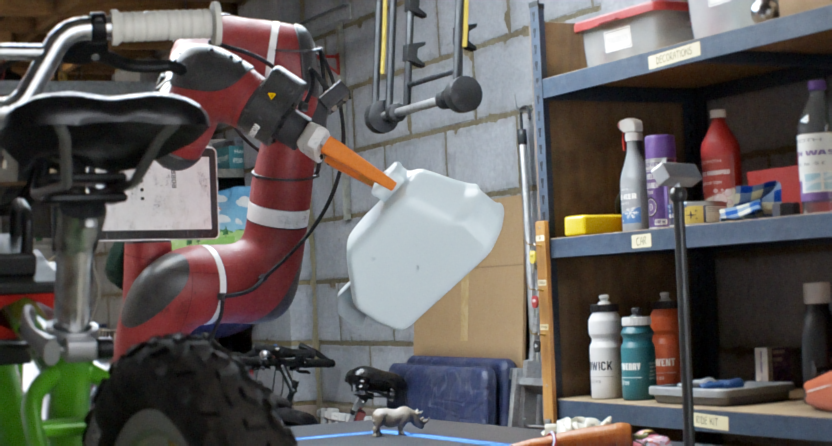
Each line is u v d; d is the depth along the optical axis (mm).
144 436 884
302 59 2703
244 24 2704
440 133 5091
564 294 3684
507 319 4657
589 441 2808
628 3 3934
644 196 3450
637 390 3429
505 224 4693
